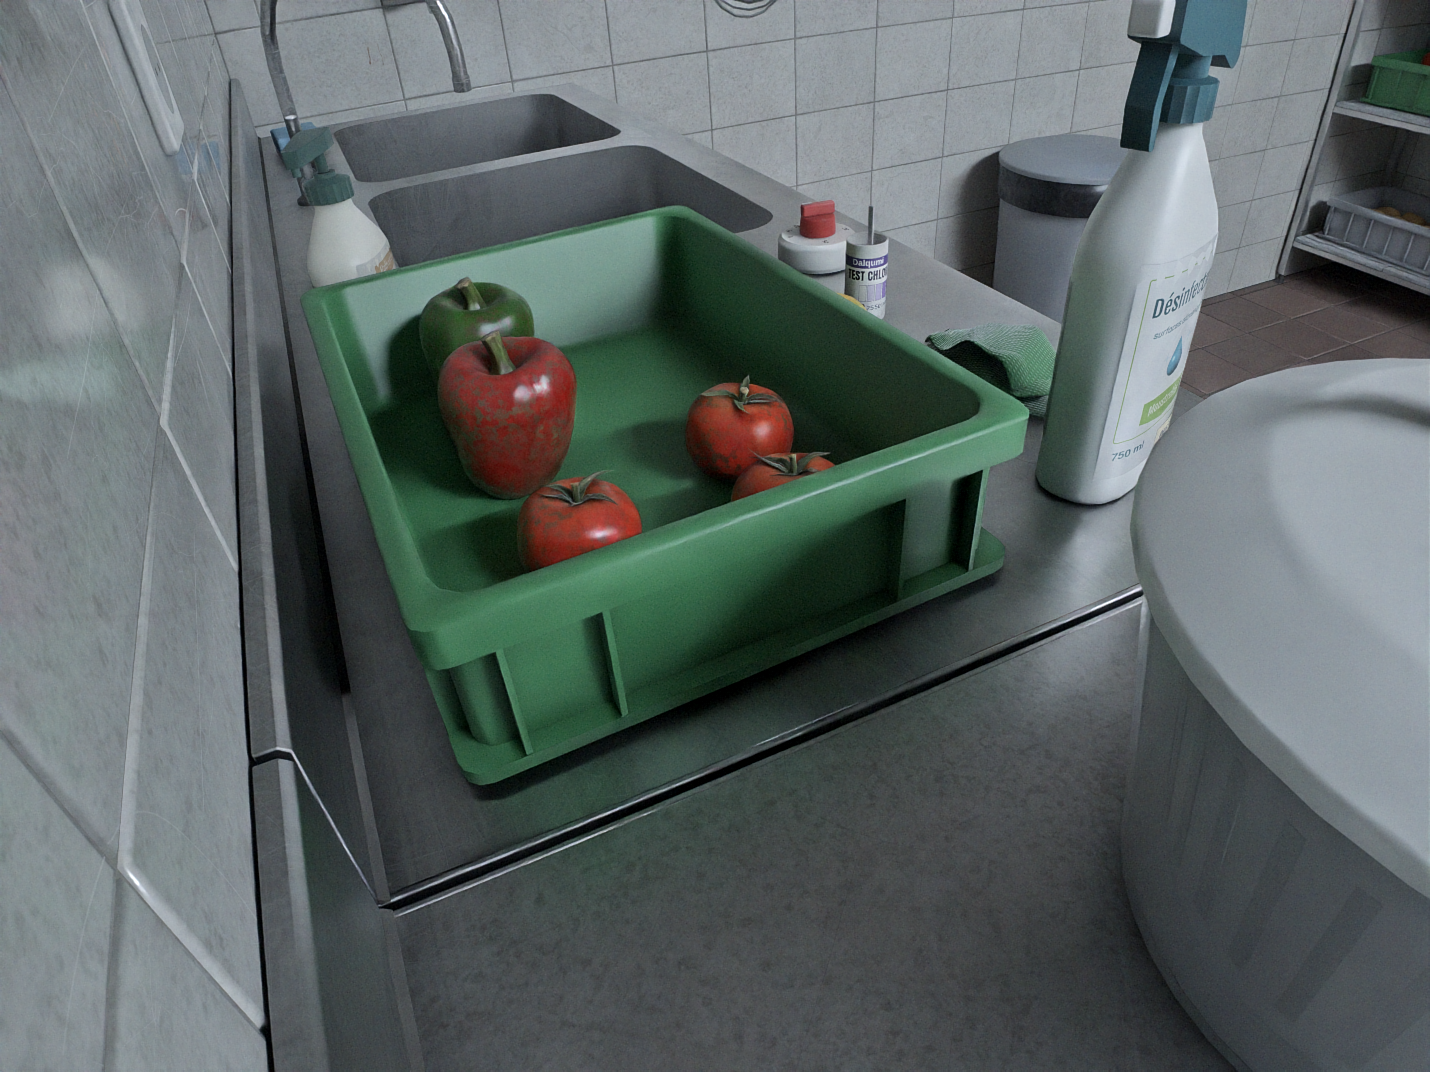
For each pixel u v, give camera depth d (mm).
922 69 1975
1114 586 464
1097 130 2274
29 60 276
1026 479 546
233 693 294
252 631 330
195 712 247
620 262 694
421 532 527
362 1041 245
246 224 762
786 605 424
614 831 367
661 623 392
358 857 335
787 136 1931
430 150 1600
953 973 311
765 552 398
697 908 338
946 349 629
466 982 320
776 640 428
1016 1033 293
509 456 515
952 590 471
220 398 450
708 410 522
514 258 655
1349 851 208
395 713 427
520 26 1594
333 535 548
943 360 463
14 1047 115
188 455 340
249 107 1485
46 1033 124
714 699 422
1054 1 2015
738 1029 301
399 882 354
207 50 1118
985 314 737
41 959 130
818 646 436
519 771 387
